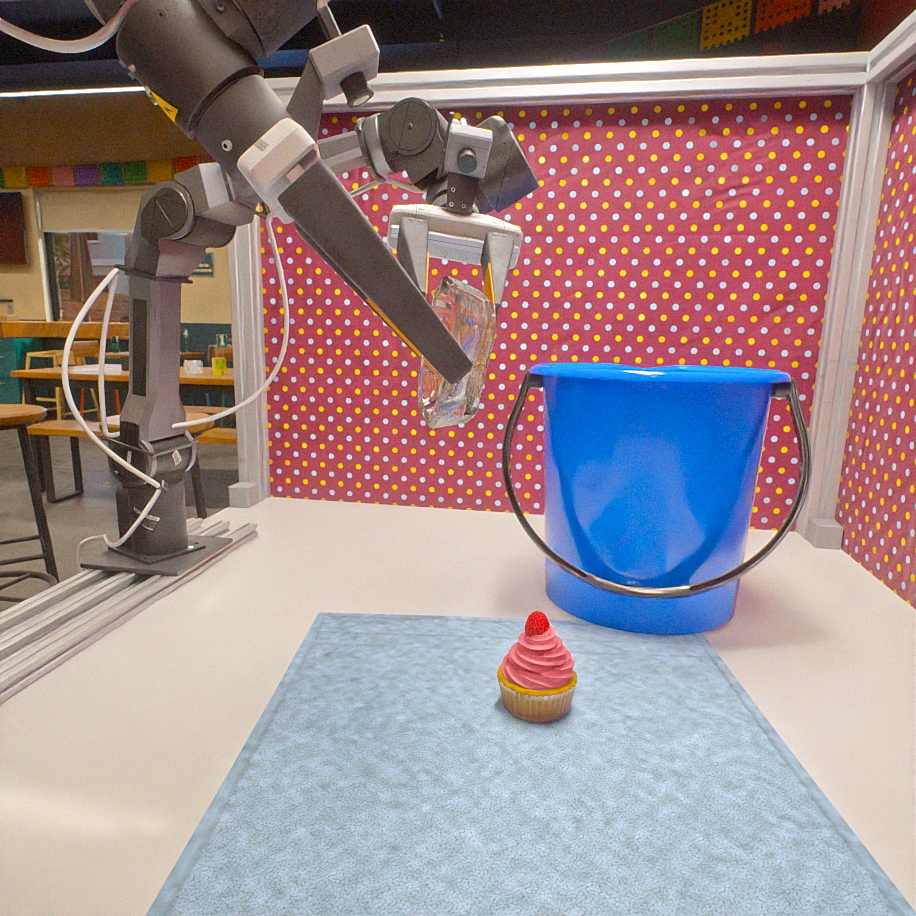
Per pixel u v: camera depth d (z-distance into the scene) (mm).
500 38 4625
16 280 6879
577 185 989
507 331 1050
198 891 355
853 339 931
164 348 751
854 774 467
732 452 629
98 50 5139
